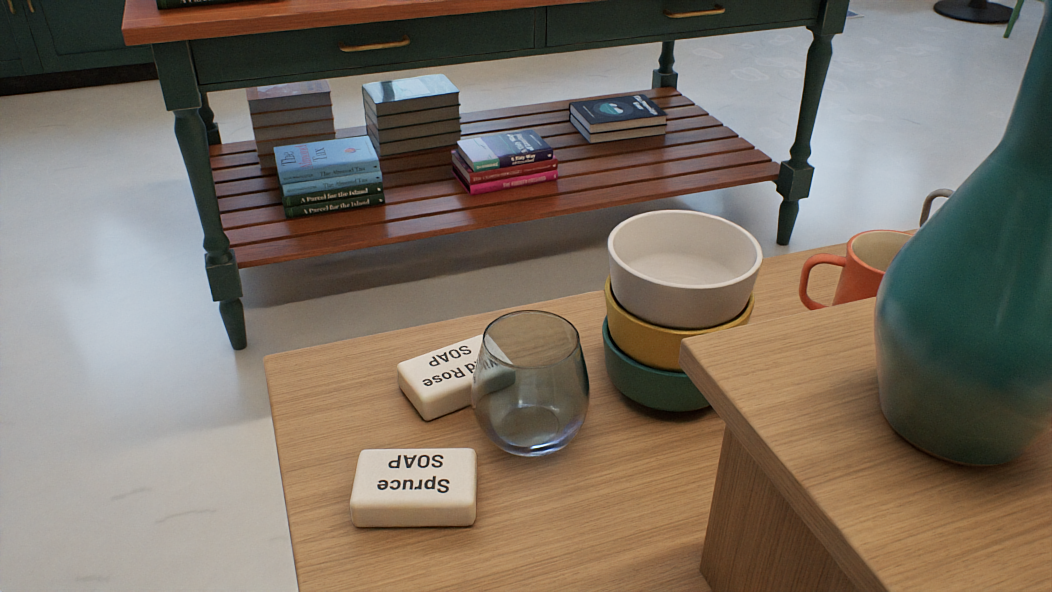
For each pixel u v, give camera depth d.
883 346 0.370
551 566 0.563
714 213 2.520
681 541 0.580
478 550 0.573
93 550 1.491
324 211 2.089
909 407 0.369
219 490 1.609
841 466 0.375
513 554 0.571
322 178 2.044
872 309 0.476
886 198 2.602
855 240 0.736
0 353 1.956
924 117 3.139
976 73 3.538
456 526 0.590
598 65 3.605
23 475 1.639
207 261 1.830
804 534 0.428
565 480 0.626
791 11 1.978
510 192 2.192
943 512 0.353
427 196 2.174
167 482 1.625
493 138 2.248
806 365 0.434
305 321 2.063
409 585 0.550
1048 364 0.324
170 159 2.825
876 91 3.360
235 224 2.050
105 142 2.939
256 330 2.032
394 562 0.565
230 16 1.542
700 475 0.631
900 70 3.564
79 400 1.821
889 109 3.203
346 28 1.666
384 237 2.000
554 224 2.463
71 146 2.911
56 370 1.905
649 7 1.855
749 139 2.968
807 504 0.365
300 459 0.644
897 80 3.464
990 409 0.340
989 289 0.325
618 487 0.621
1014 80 3.470
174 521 1.546
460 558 0.568
